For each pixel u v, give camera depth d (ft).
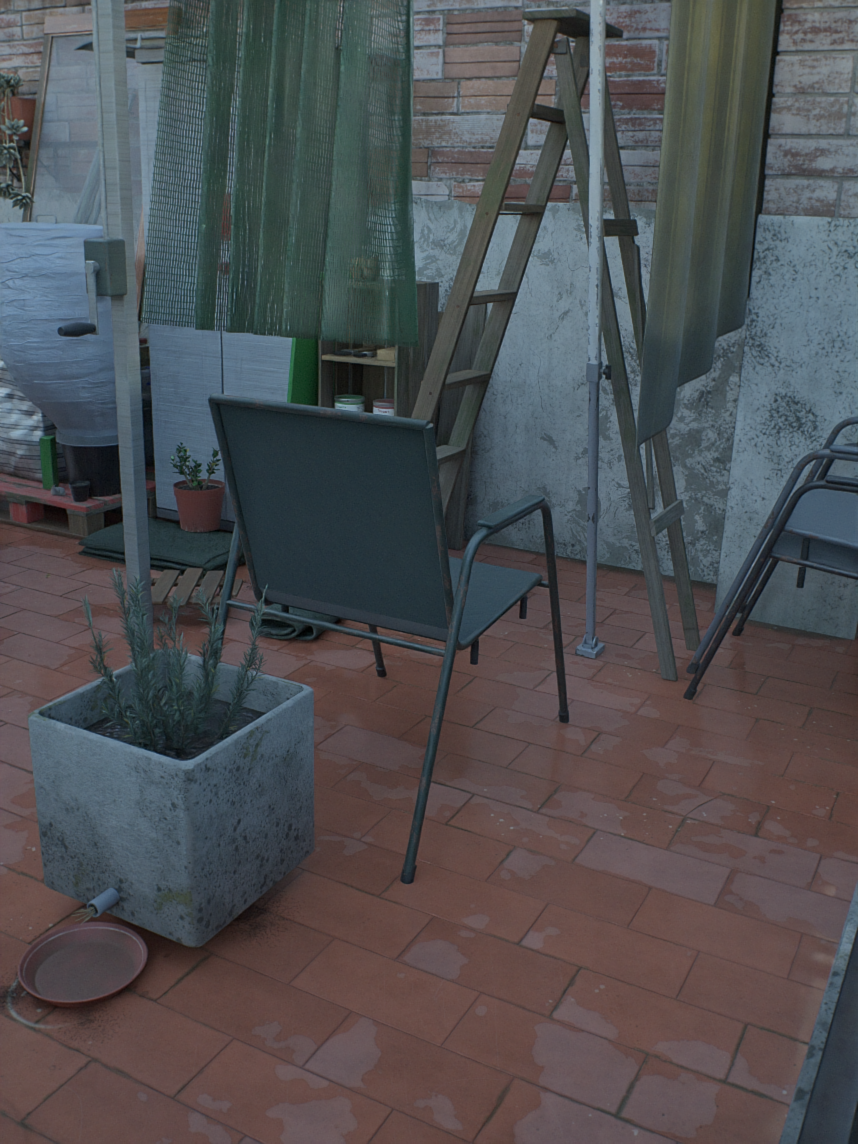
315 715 9.212
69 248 12.683
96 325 6.488
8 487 14.264
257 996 5.916
